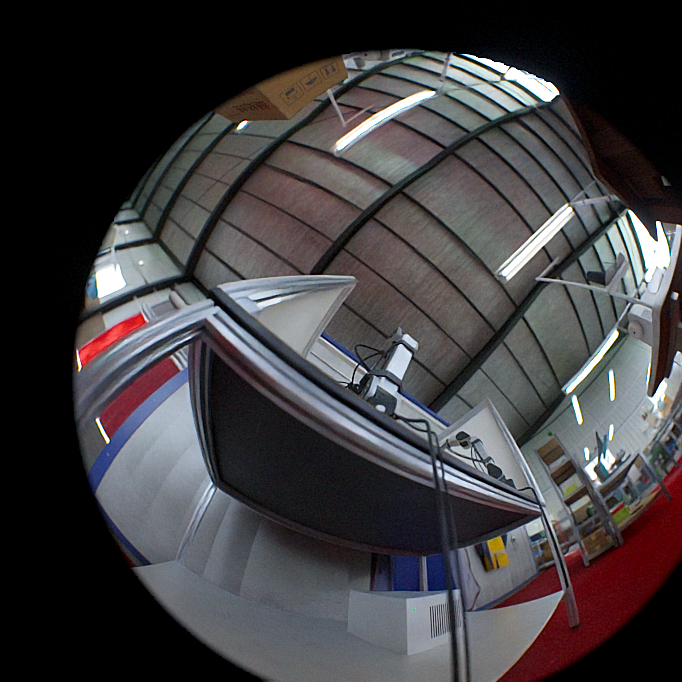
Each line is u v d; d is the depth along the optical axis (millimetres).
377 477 333
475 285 4940
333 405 225
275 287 279
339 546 788
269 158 1997
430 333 5438
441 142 2405
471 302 5036
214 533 357
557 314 5421
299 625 156
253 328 183
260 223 3265
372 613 252
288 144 1868
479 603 782
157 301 1811
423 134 2192
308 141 2021
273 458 318
